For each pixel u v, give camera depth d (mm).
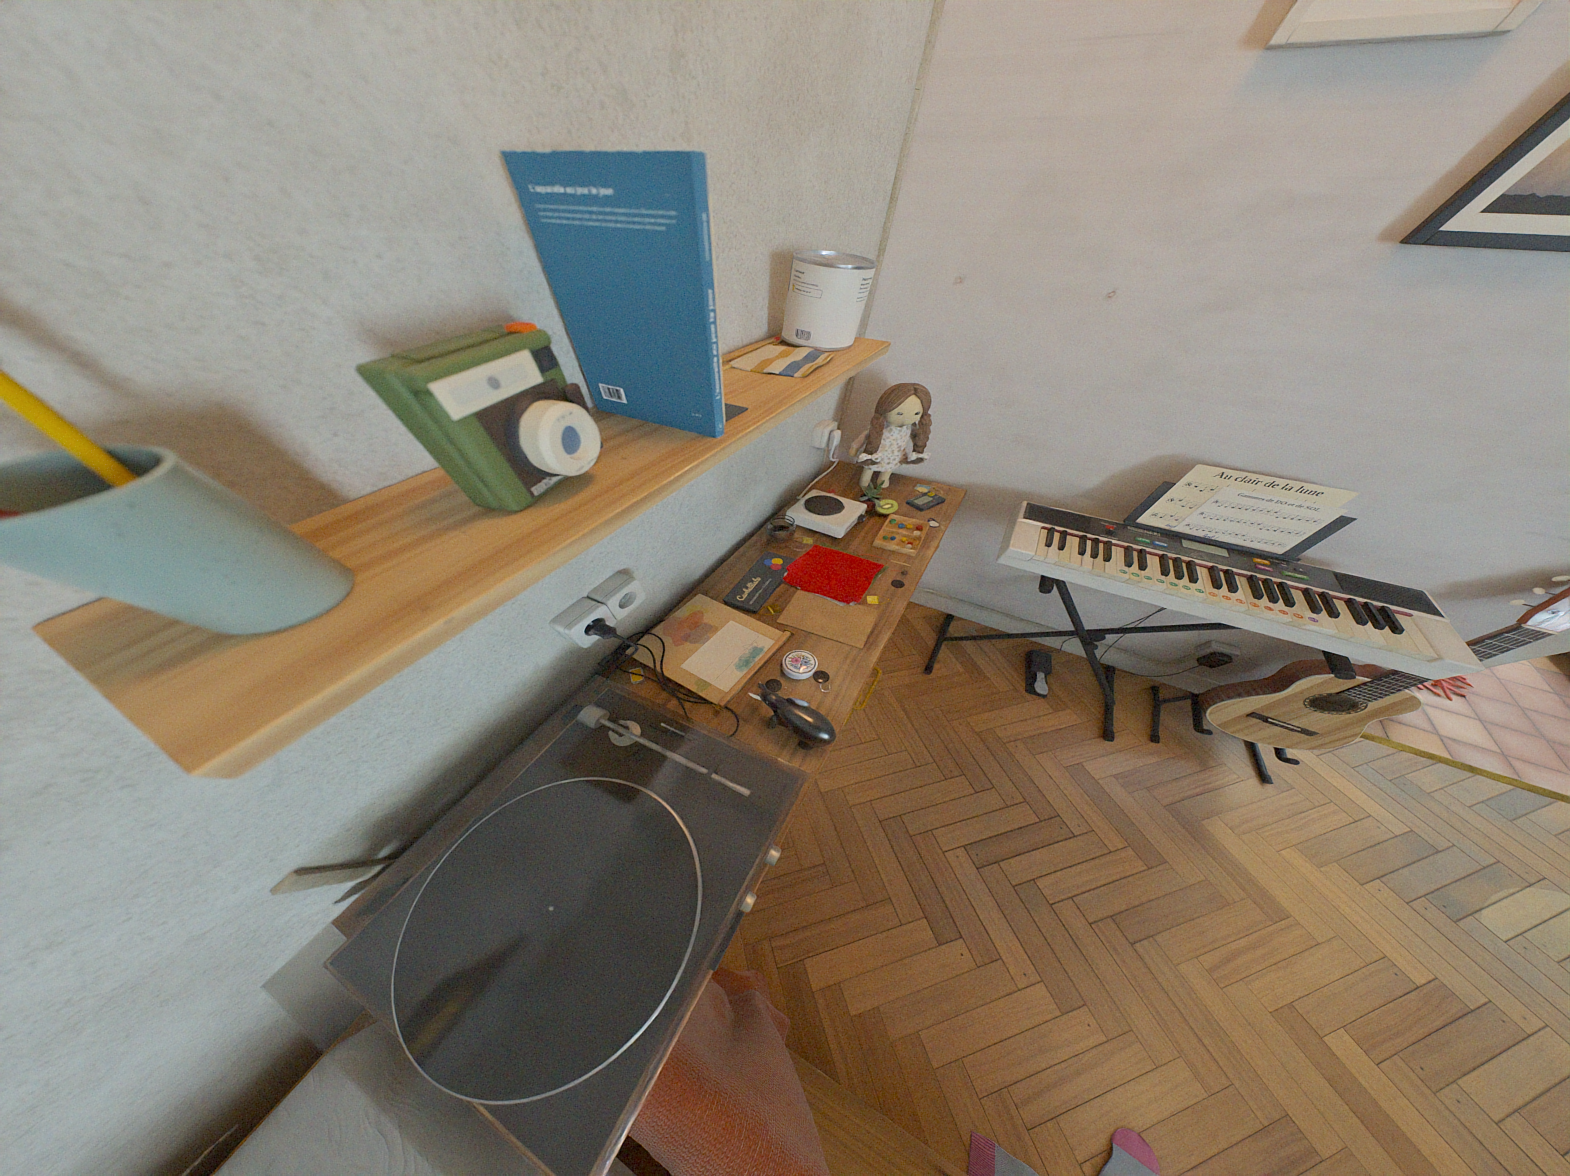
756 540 992
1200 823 1152
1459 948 970
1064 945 958
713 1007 758
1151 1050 843
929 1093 796
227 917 381
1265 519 871
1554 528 741
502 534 272
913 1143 706
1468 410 673
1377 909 1020
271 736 177
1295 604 810
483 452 244
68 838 263
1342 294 634
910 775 1230
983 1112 781
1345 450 778
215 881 355
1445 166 520
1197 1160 747
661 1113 511
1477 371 638
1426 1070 831
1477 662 711
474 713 521
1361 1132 774
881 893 1021
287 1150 458
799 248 600
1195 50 530
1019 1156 746
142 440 210
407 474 320
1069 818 1154
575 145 303
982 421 1027
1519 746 1339
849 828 1124
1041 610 1477
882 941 956
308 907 455
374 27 206
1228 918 1001
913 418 959
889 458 1063
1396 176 540
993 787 1210
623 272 290
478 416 232
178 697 183
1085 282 746
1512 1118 790
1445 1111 794
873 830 1122
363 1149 460
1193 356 764
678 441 377
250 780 337
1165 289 711
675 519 694
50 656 221
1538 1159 756
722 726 648
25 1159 340
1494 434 682
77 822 263
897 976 914
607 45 289
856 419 1176
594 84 294
